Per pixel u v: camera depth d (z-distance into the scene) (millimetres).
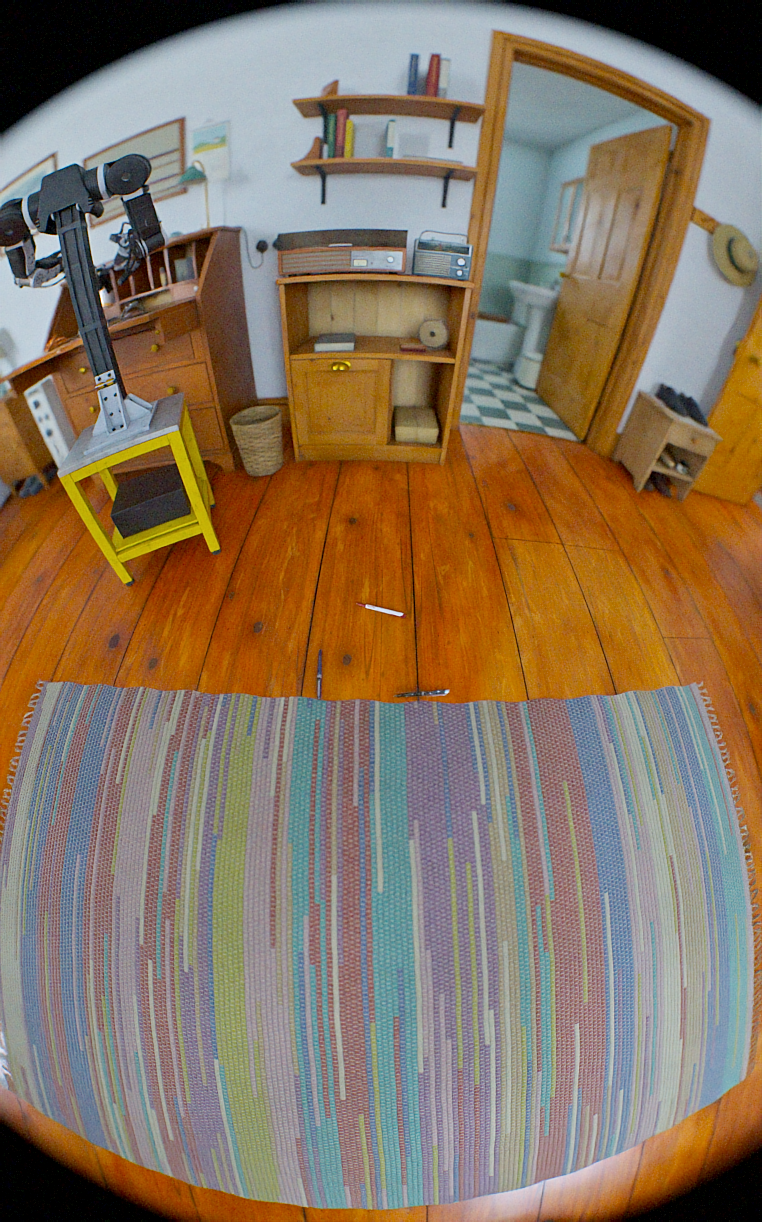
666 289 910
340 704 843
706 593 1180
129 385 975
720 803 699
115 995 363
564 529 1293
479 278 1059
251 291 1067
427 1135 250
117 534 939
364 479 1379
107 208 508
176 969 445
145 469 1431
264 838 649
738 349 947
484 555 1166
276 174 623
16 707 714
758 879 552
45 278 360
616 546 1272
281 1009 435
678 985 426
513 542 1218
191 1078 281
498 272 2390
